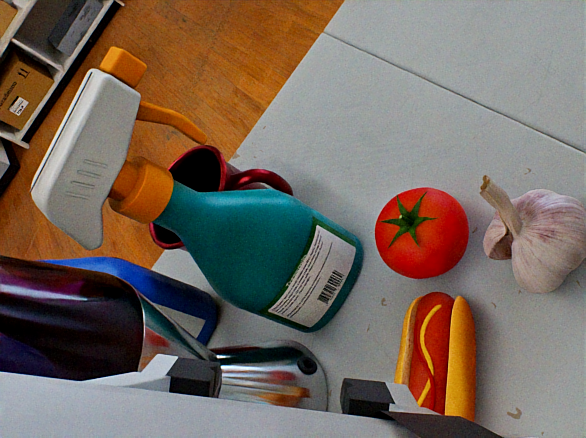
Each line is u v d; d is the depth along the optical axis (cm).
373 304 40.0
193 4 278.3
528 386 31.6
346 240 40.3
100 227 29.8
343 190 45.9
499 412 32.0
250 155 55.5
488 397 32.7
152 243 222.6
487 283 35.3
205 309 48.3
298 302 38.6
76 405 7.6
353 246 40.9
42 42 353.6
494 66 41.1
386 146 44.8
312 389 39.0
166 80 266.4
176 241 47.8
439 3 47.0
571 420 29.6
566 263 30.0
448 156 40.7
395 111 45.6
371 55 49.9
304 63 55.5
